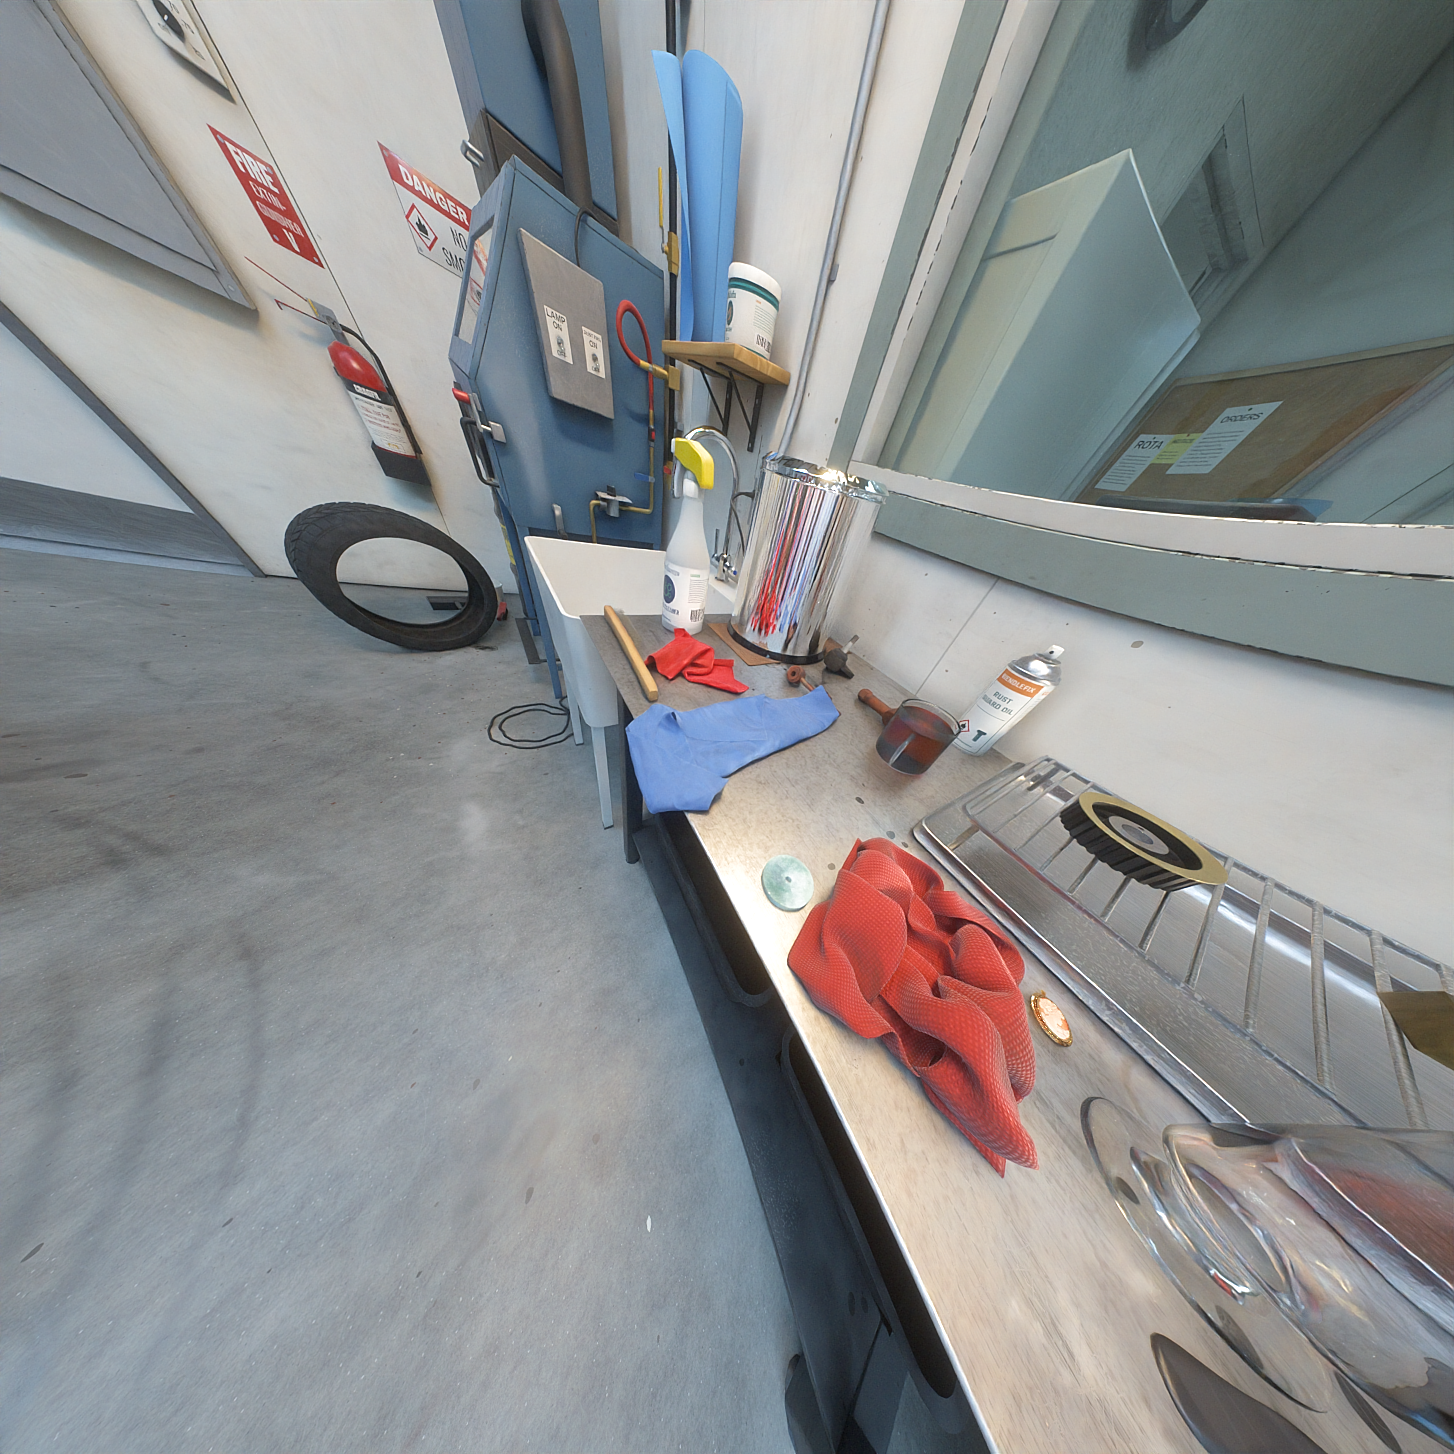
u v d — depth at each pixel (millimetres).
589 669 802
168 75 1423
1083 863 427
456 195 1649
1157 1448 189
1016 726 574
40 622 1490
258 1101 754
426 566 2204
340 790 1193
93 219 1426
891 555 686
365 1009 842
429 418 1886
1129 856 336
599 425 1193
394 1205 695
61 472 1728
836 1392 552
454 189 1643
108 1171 710
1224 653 418
